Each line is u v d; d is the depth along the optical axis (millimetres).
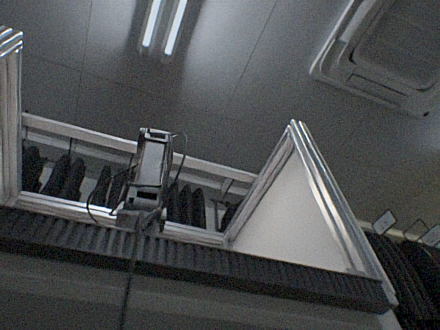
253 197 1134
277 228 971
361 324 472
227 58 1931
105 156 2328
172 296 401
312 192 842
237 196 2587
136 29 1808
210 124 2222
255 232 1112
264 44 1886
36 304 481
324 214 704
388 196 2738
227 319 443
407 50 1907
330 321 458
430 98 2115
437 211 2883
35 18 1753
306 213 843
